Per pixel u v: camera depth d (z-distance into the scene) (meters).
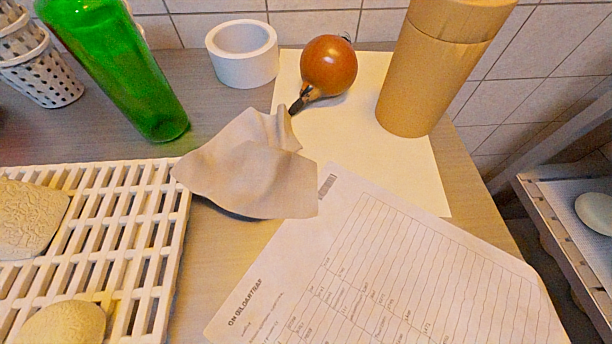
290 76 0.377
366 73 0.383
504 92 0.568
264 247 0.240
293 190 0.270
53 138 0.308
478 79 0.530
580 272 0.516
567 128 0.520
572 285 0.529
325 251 0.238
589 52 0.493
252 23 0.366
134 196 0.267
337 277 0.226
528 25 0.435
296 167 0.276
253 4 0.372
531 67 0.514
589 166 0.659
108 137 0.310
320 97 0.353
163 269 0.228
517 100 0.594
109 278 0.203
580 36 0.462
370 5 0.386
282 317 0.209
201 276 0.225
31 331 0.156
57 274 0.205
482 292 0.221
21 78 0.292
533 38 0.457
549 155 0.576
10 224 0.192
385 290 0.220
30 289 0.198
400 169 0.289
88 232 0.246
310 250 0.238
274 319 0.208
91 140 0.307
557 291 0.767
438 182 0.281
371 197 0.269
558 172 0.648
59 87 0.319
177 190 0.252
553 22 0.434
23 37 0.271
